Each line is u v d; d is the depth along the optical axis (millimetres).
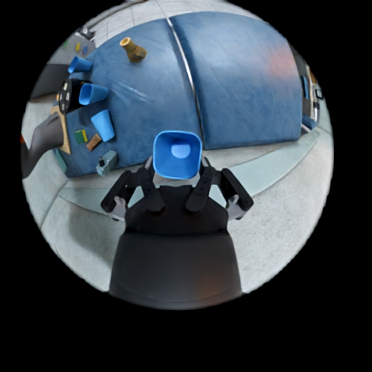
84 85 135
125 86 235
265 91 175
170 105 275
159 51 181
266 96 182
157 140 134
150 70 217
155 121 297
